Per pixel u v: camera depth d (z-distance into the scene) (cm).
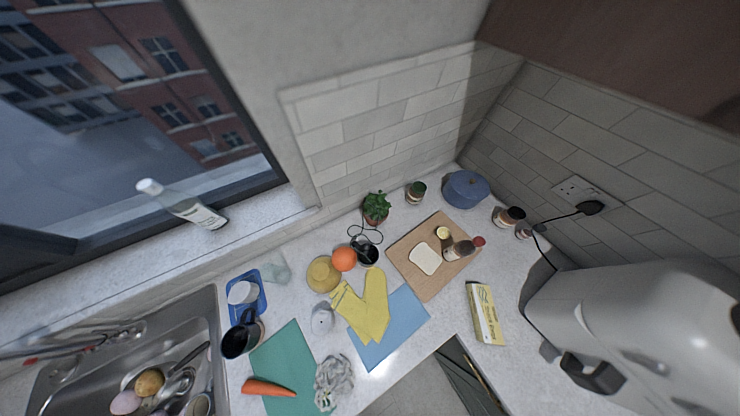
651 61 23.1
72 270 50.0
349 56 29.7
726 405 28.0
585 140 50.8
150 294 53.0
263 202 61.7
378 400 110.2
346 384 48.3
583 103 48.2
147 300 54.7
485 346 53.4
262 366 51.3
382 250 69.3
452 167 92.5
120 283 48.1
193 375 62.9
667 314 31.8
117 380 60.9
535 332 55.1
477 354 52.4
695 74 21.2
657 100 23.9
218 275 64.6
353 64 31.0
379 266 66.1
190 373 63.2
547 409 46.4
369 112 40.2
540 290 59.5
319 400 46.7
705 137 36.3
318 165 45.4
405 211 78.6
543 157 60.8
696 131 36.8
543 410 46.3
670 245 45.7
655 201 44.9
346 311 57.7
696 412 30.5
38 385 49.5
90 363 52.0
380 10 26.8
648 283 37.5
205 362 64.8
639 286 38.0
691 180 39.5
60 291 47.2
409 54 34.7
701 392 29.7
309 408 46.6
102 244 49.4
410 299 59.9
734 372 27.2
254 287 58.5
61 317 44.0
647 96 24.4
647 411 38.1
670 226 44.5
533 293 60.8
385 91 37.9
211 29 20.3
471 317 57.3
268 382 49.5
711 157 36.6
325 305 59.5
